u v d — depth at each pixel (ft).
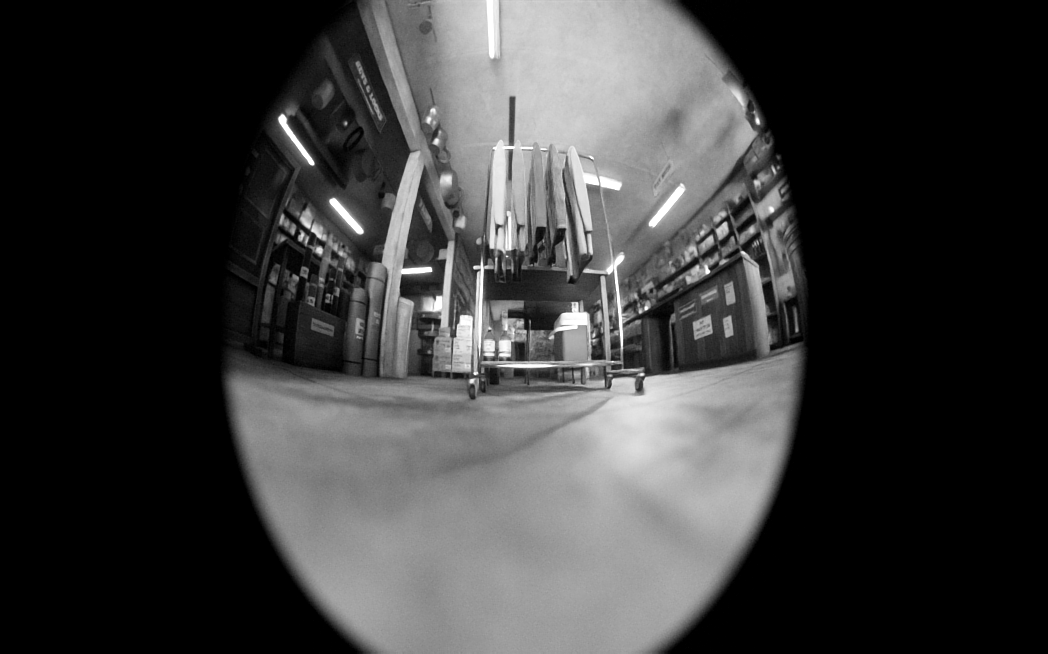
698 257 9.986
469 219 14.099
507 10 3.196
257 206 1.598
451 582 0.232
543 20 3.473
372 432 0.939
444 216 12.012
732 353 4.247
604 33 3.401
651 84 4.450
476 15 3.281
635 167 8.739
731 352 4.304
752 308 3.273
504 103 6.687
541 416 1.898
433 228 14.714
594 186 10.744
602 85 5.351
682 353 7.385
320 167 6.042
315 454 0.453
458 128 7.649
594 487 0.578
